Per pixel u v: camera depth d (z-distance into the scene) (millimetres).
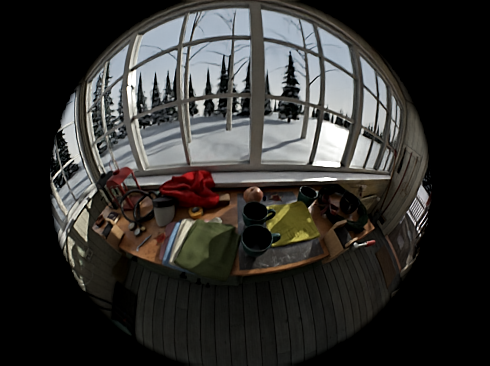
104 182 320
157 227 368
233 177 584
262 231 316
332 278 621
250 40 242
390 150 515
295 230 369
